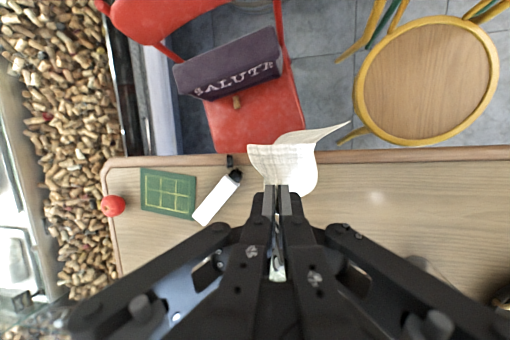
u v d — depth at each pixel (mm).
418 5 998
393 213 477
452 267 472
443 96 661
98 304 61
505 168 418
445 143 1076
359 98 712
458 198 444
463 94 651
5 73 748
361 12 1049
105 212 584
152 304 70
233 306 55
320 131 278
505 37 955
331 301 55
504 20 945
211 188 563
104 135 815
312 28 1108
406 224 476
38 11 740
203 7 537
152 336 63
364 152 470
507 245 442
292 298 63
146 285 68
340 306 54
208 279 92
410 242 481
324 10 1081
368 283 86
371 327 54
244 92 785
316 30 1105
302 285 60
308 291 58
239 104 784
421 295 60
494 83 630
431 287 63
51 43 750
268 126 789
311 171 315
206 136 1346
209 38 1230
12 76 765
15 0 714
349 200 493
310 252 71
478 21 636
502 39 959
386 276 67
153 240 638
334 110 1159
